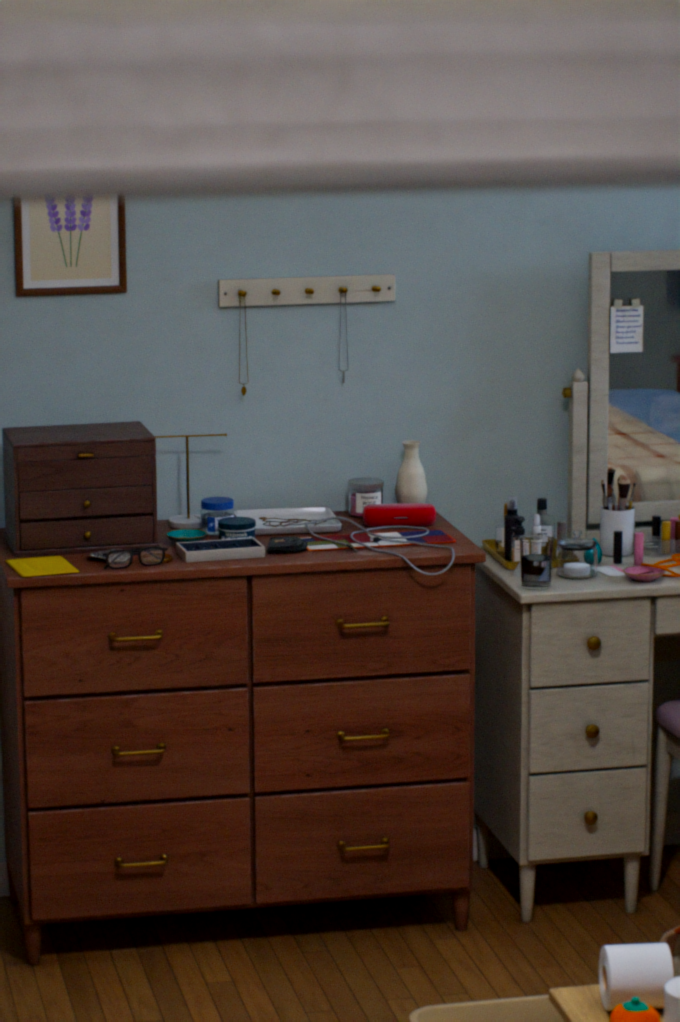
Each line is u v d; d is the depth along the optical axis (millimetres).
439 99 1164
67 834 5586
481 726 6121
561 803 5822
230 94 1144
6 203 5774
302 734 5647
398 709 5680
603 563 5961
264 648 5592
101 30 1121
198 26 1129
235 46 1134
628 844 5874
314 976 5602
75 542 5646
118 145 1142
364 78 1152
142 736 5576
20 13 1129
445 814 5749
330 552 5644
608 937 5805
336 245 5941
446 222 5982
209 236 5879
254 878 5709
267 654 5596
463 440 6092
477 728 6158
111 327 5875
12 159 1135
